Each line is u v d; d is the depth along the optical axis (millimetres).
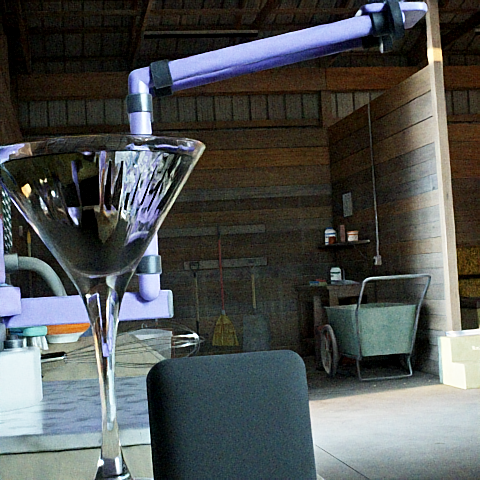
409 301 9093
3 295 763
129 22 10752
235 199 11356
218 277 11269
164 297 815
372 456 5016
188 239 11227
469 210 11911
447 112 12147
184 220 11230
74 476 535
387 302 9734
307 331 11432
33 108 11190
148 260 802
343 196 11081
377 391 7683
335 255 11546
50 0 10115
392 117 9298
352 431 5843
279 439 319
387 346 8408
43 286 10891
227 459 314
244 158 11403
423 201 8603
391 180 9428
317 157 11570
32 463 582
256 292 11342
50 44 10978
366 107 10076
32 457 603
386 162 9547
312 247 11498
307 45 807
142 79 811
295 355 333
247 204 11380
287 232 11451
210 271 11256
